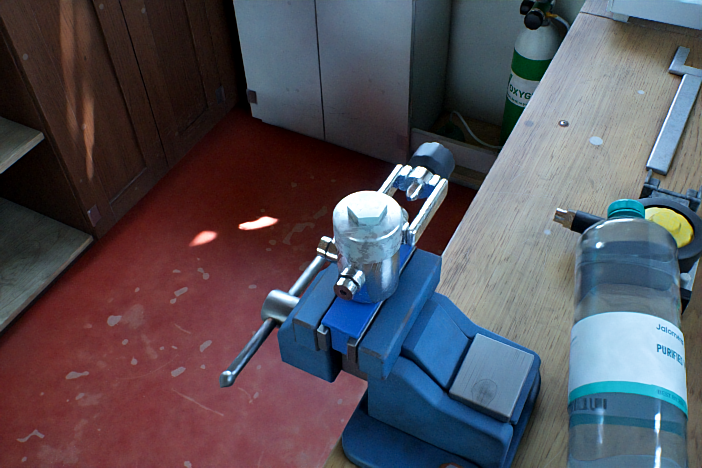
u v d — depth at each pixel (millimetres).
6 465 1481
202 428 1525
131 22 1668
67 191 1712
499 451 492
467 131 2069
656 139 789
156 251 1877
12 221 1860
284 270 1819
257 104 2116
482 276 664
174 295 1774
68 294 1786
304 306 491
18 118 1581
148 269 1835
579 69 884
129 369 1631
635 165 761
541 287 653
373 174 2055
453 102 2103
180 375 1616
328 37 1811
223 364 1632
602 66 887
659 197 681
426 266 513
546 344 611
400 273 511
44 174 1708
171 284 1798
